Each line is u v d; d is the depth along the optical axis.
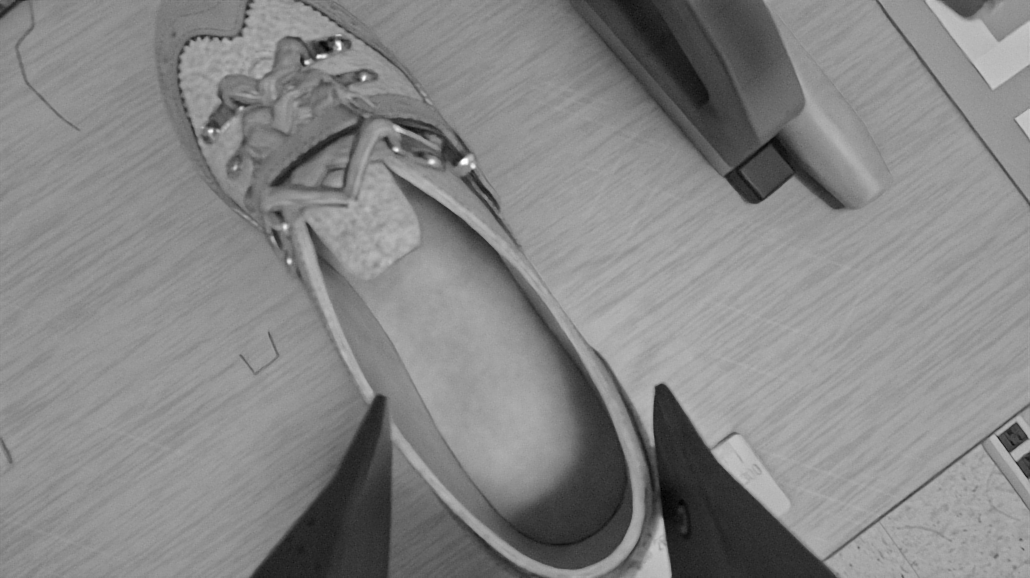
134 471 0.271
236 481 0.272
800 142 0.272
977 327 0.285
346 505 0.140
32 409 0.272
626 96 0.289
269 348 0.277
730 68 0.228
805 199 0.288
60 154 0.281
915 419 0.282
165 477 0.271
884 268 0.286
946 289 0.286
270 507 0.272
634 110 0.289
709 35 0.224
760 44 0.228
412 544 0.272
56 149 0.281
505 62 0.289
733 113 0.242
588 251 0.283
